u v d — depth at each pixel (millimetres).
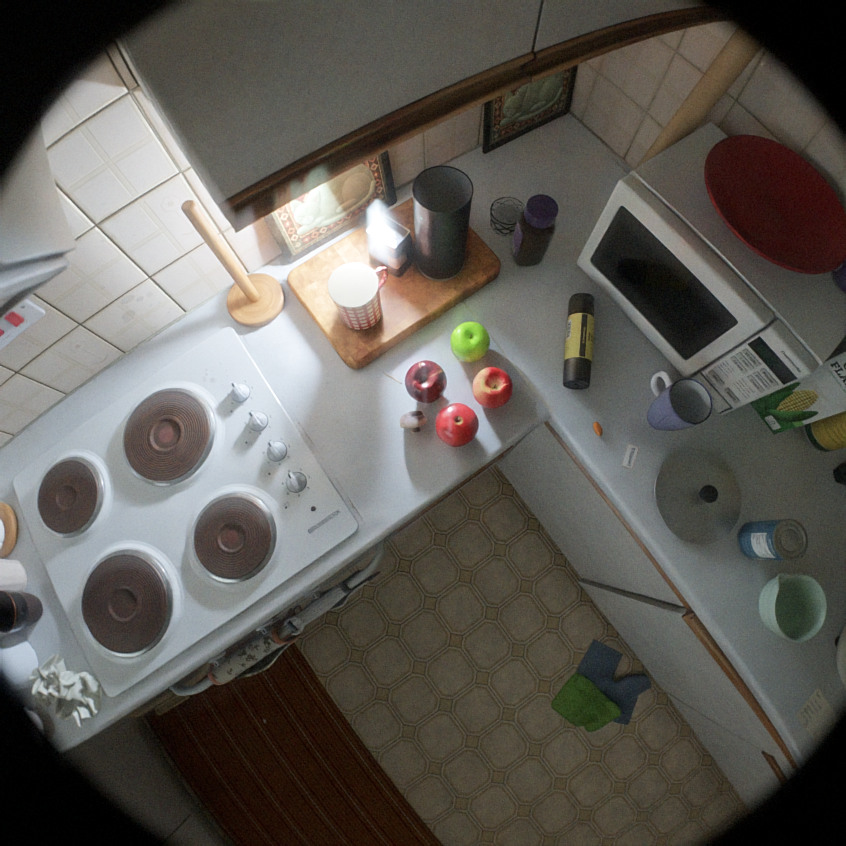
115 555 751
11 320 612
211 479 803
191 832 1201
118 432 823
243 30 274
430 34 368
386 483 814
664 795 1436
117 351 850
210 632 737
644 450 835
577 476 970
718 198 616
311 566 775
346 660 1558
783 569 780
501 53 435
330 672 1546
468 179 706
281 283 914
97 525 774
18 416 792
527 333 892
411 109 431
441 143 934
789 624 740
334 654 1562
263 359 871
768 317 625
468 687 1540
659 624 1020
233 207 415
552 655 1570
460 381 865
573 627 1595
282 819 1402
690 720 1335
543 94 948
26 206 201
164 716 1483
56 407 841
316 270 883
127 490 795
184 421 815
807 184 634
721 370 763
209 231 667
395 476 817
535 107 969
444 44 387
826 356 609
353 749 1476
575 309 856
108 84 449
